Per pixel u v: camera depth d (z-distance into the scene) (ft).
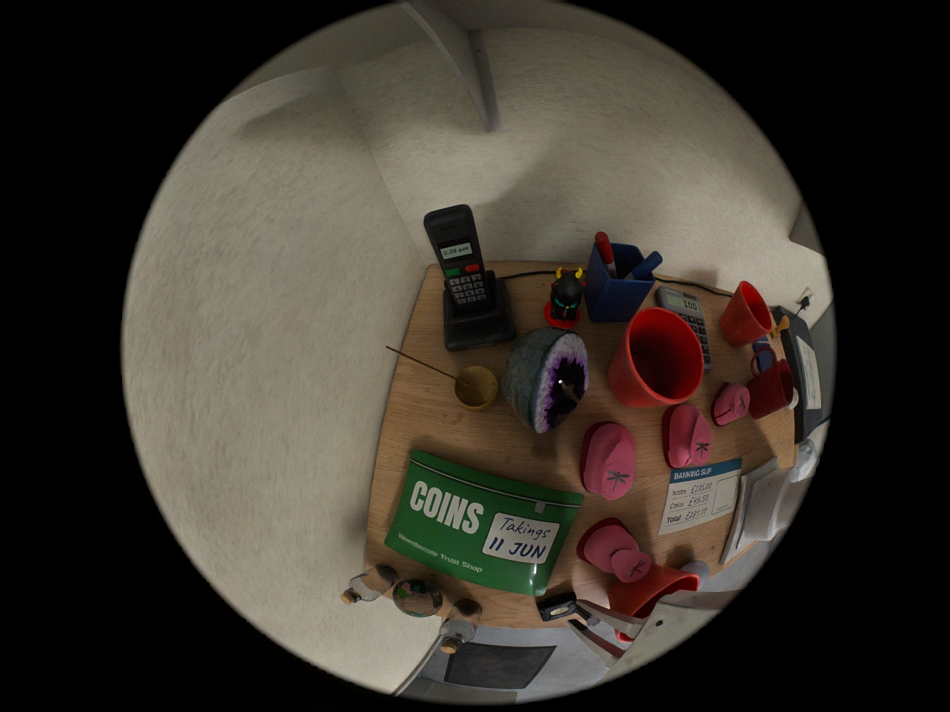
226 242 0.244
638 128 0.399
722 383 0.694
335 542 0.556
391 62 0.254
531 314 1.068
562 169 0.705
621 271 0.936
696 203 0.562
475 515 0.632
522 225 1.032
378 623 0.506
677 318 0.602
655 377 0.787
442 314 1.157
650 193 0.654
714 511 0.417
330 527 0.562
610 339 0.940
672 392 0.613
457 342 0.986
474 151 0.693
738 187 0.301
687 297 0.882
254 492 0.305
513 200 0.904
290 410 0.511
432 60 0.279
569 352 0.621
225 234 0.232
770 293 0.628
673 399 0.493
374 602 0.595
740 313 0.597
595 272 0.843
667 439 0.667
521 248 1.175
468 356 1.025
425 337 1.112
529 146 0.639
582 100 0.383
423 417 0.932
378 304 0.970
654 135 0.390
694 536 0.404
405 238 1.128
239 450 0.301
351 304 0.791
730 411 0.545
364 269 0.841
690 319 0.828
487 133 0.608
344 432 0.755
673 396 0.571
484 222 1.049
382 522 0.733
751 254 0.548
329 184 0.535
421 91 0.420
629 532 0.543
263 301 0.408
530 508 0.633
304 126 0.299
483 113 0.465
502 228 1.069
